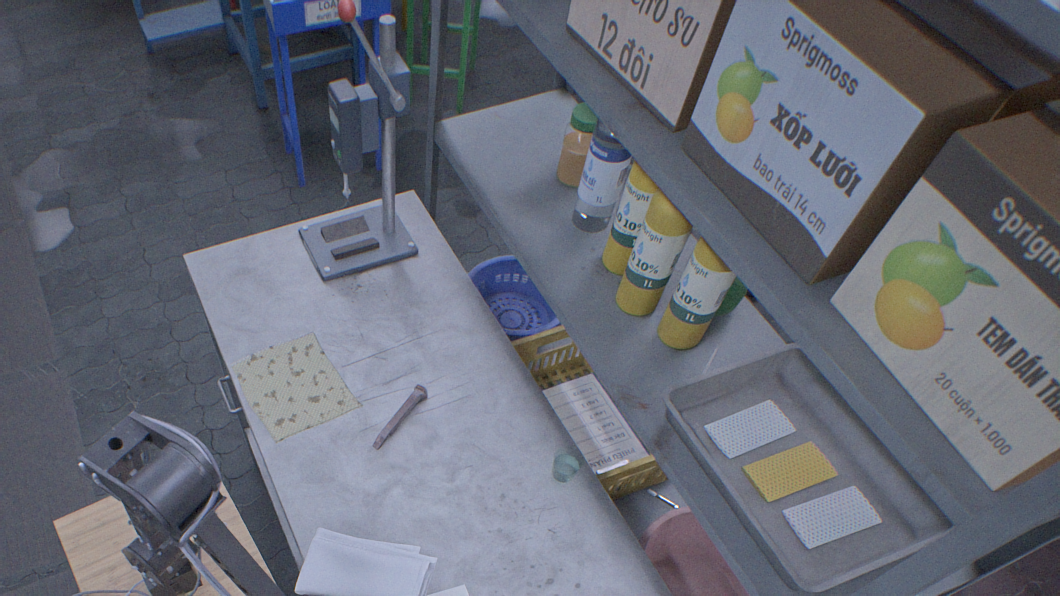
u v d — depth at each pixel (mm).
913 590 771
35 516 2200
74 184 2891
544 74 3187
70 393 2415
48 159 2962
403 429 1351
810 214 782
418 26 3365
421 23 3375
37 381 2439
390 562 1151
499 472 1306
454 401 1379
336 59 3033
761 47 766
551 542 1241
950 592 1075
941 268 673
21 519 2196
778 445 1141
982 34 686
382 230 1568
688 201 886
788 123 766
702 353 1230
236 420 2360
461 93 2992
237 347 1445
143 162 2947
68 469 2275
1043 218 581
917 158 685
